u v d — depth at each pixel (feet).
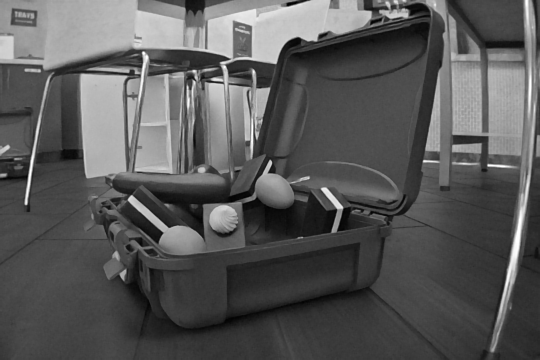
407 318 1.565
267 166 2.781
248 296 1.562
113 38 3.154
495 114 9.010
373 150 2.382
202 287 1.436
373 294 1.855
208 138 6.592
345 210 1.911
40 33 12.056
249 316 1.645
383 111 2.372
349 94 2.674
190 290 1.419
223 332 1.499
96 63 3.437
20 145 8.039
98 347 1.328
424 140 1.897
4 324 1.403
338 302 1.772
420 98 1.859
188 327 1.475
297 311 1.690
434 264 2.224
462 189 5.232
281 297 1.638
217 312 1.480
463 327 1.433
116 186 2.060
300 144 3.038
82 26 3.318
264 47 6.001
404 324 1.524
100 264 2.266
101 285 1.938
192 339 1.436
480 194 4.769
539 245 2.160
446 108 4.952
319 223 1.940
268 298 1.608
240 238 1.764
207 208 1.818
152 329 1.501
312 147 2.904
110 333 1.443
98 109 6.915
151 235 1.864
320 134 2.856
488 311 1.545
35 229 3.052
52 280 1.956
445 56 4.867
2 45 9.748
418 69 2.187
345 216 1.935
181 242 1.537
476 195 4.695
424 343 1.348
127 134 4.901
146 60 3.120
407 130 2.183
